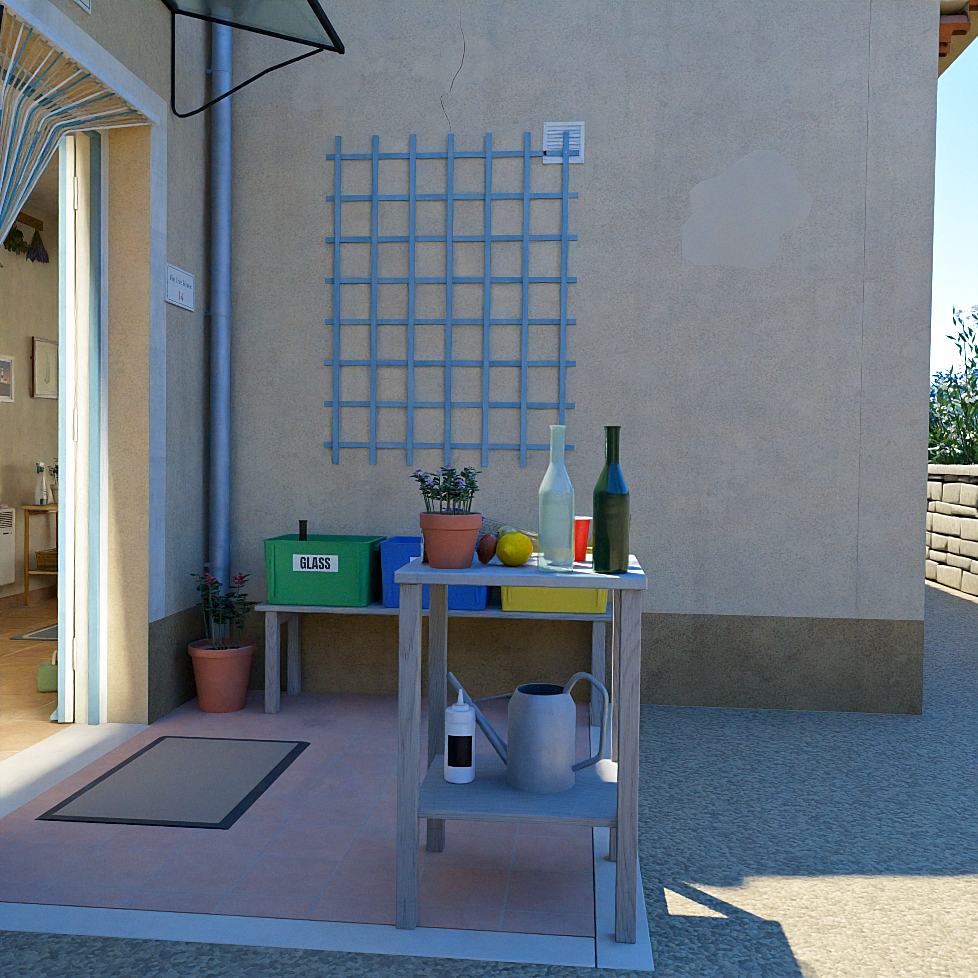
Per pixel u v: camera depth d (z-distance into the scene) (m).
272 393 3.820
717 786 2.790
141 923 1.926
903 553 3.600
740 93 3.617
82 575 3.315
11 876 2.133
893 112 3.566
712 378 3.652
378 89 3.749
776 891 2.113
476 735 3.259
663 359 3.668
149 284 3.288
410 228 3.734
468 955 1.818
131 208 3.288
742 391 3.643
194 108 3.641
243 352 3.827
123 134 3.284
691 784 2.804
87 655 3.320
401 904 1.912
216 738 3.171
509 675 3.754
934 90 3.550
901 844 2.384
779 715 3.581
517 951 1.835
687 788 2.769
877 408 3.597
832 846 2.366
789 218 3.608
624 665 1.858
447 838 2.375
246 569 3.847
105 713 3.340
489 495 3.745
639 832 2.437
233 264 3.822
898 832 2.462
